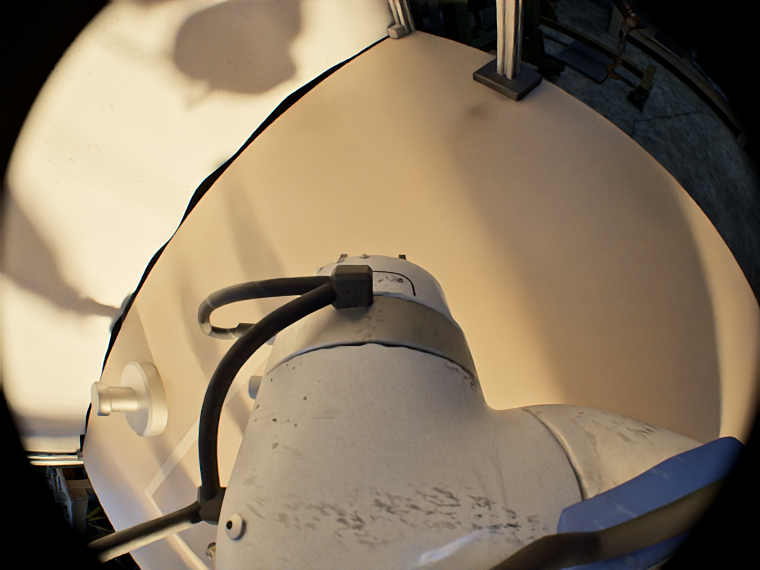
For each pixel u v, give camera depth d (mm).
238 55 231
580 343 184
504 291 208
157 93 185
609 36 1067
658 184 187
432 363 70
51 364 214
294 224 267
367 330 75
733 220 641
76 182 161
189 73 200
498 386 194
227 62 227
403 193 247
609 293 185
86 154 159
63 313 225
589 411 58
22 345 153
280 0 195
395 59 299
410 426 54
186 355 268
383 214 247
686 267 164
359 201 256
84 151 155
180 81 198
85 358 286
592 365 177
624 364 169
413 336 76
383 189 253
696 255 161
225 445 233
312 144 289
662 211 181
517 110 241
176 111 219
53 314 207
